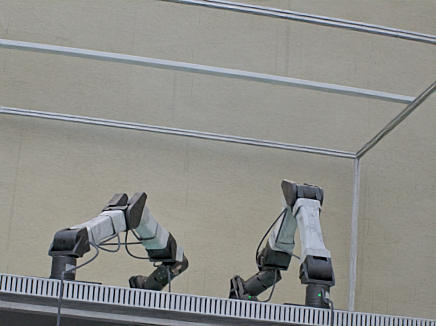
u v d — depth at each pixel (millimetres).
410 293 4223
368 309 4170
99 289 2727
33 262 3925
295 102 4286
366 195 4269
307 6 4391
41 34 4115
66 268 2778
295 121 4269
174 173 4114
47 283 2705
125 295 2735
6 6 4108
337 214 4224
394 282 4217
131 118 4123
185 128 4162
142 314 2782
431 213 4316
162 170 4106
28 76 4068
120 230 3006
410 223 4286
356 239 4099
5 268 3897
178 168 4122
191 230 4081
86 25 4163
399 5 4489
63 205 3994
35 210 3967
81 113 4083
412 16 4492
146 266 4014
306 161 4243
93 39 4157
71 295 2708
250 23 4317
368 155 4307
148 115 4140
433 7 4525
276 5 4360
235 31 4295
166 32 4229
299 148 4134
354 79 4366
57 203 3990
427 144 4377
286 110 4270
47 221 3968
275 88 4280
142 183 4078
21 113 3957
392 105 4379
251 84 4261
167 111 4160
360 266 4200
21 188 3972
